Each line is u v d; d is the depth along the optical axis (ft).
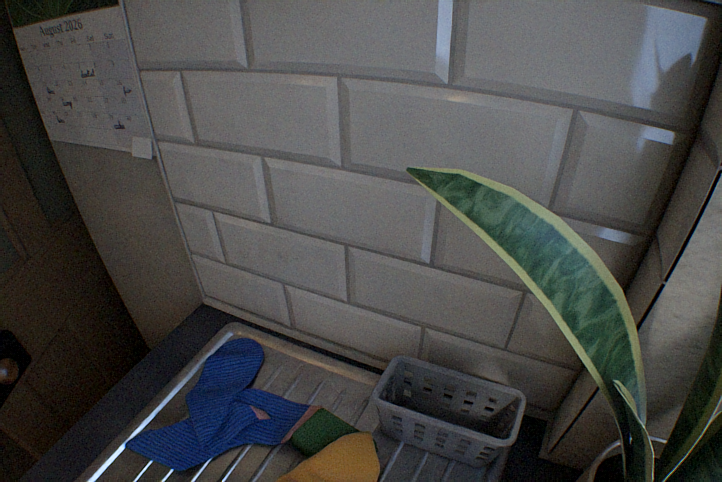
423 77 1.154
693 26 0.754
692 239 0.865
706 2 0.714
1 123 2.261
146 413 1.859
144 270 2.701
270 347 2.241
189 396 1.920
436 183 0.912
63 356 3.022
